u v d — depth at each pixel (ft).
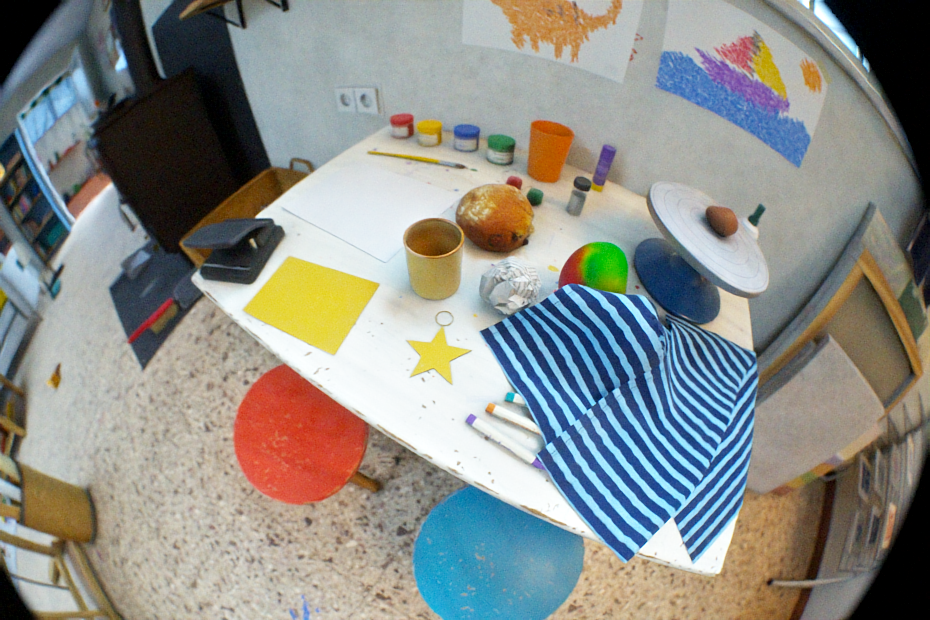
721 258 0.794
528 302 0.971
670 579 1.564
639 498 0.712
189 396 2.559
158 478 2.042
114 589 1.088
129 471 2.009
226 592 1.556
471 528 1.293
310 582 1.740
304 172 3.013
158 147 2.185
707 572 0.530
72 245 4.975
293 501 1.343
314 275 1.186
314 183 1.580
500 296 0.952
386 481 2.232
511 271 0.946
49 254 4.858
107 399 2.436
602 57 1.045
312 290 1.144
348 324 1.059
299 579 1.743
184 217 3.031
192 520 1.882
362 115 2.166
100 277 3.765
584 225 1.343
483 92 1.587
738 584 1.280
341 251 1.258
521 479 0.784
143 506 1.836
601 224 1.353
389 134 1.901
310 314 1.085
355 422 1.588
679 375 0.903
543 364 0.966
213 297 1.156
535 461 0.784
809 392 1.027
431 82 1.678
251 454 1.464
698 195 1.015
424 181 1.531
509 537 1.259
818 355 0.894
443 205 1.404
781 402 1.237
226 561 1.729
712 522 0.621
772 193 0.932
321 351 1.007
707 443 0.751
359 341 1.026
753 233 1.021
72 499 1.289
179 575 1.528
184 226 3.092
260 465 1.435
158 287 3.415
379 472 2.270
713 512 0.639
